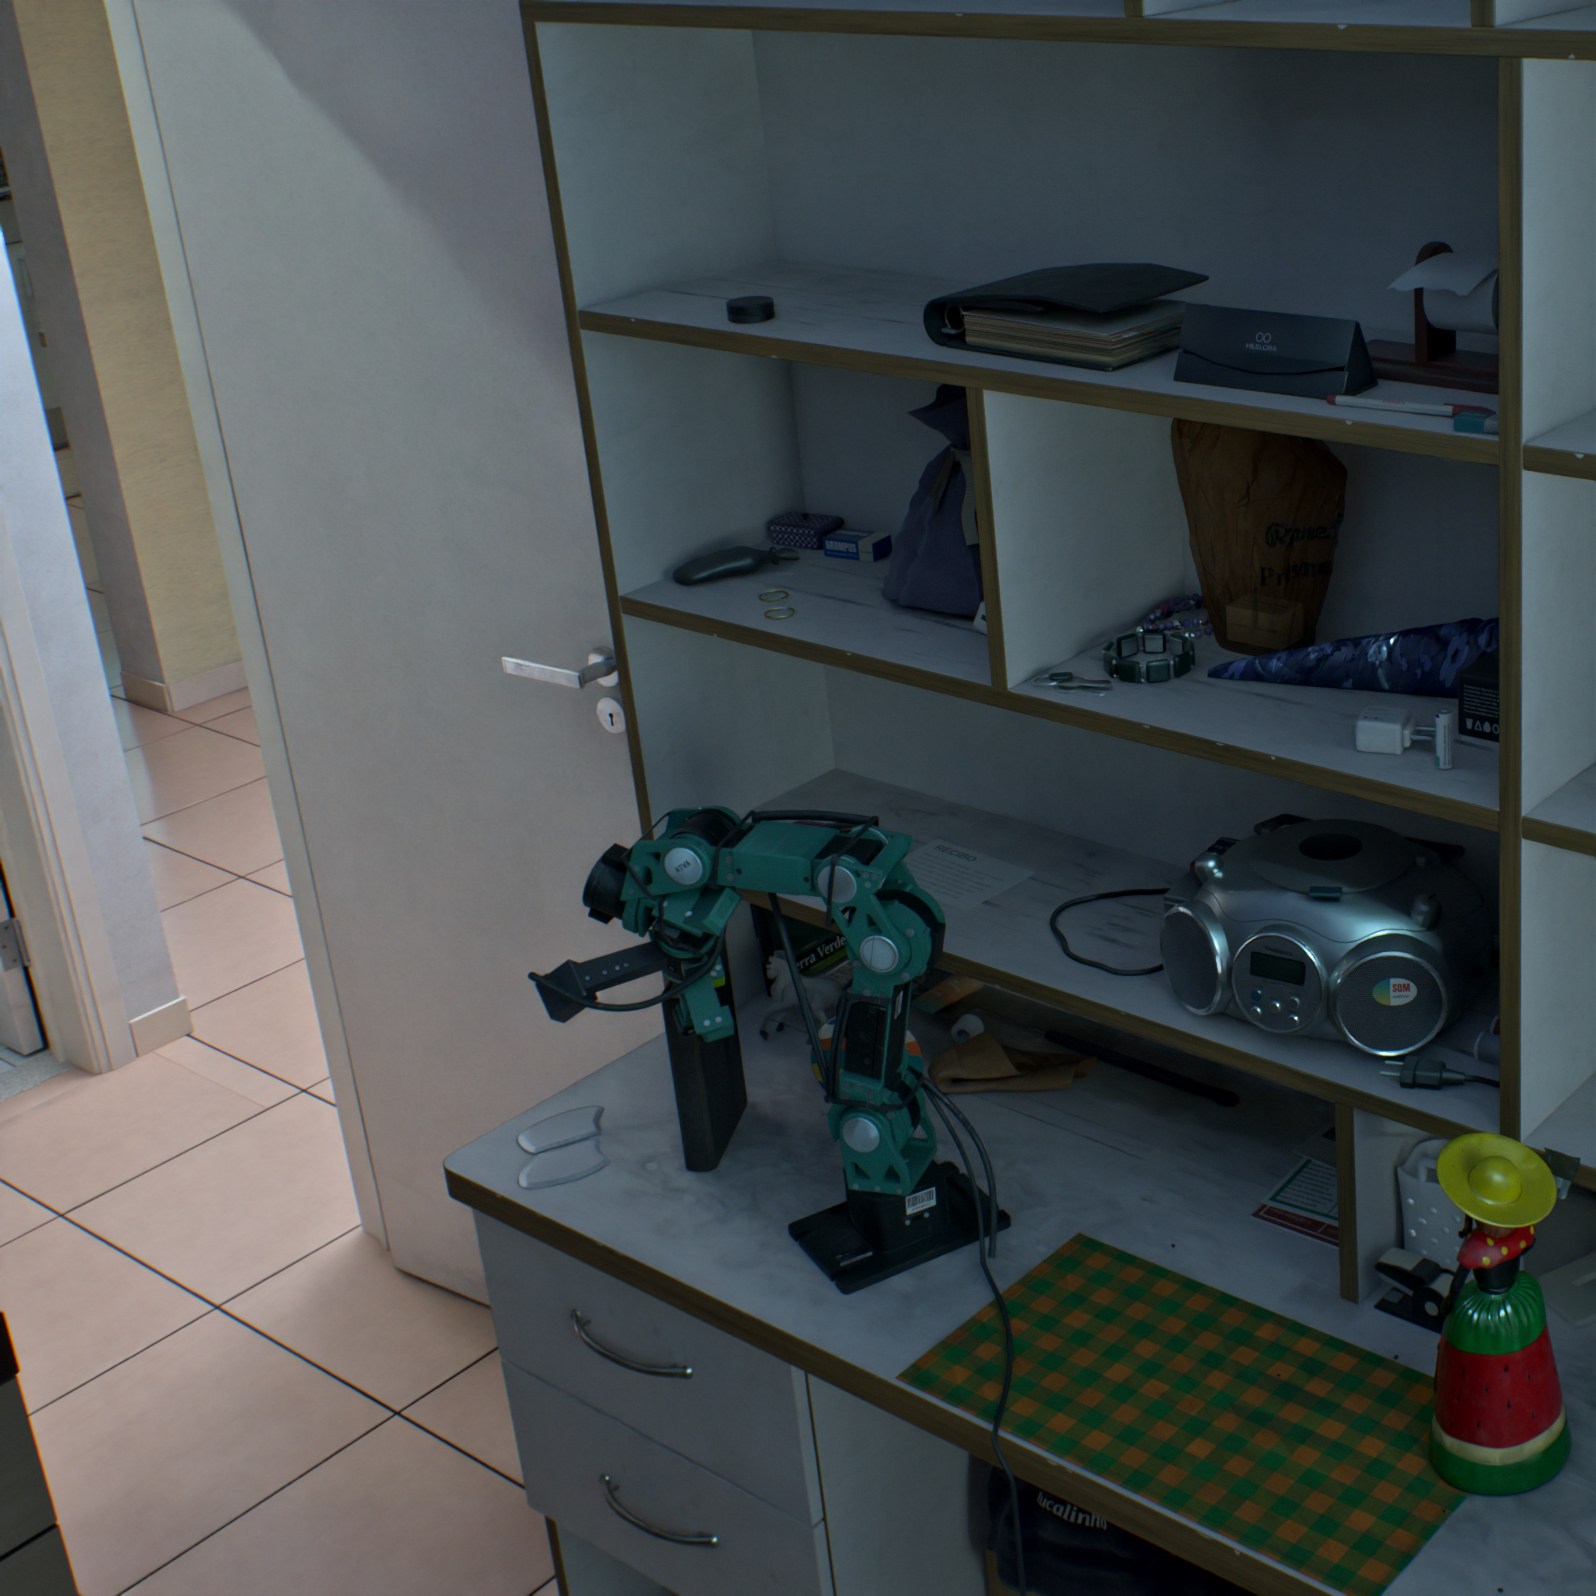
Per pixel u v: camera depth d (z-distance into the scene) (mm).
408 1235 3415
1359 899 2059
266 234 2825
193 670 5703
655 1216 2294
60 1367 3292
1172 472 2272
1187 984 2138
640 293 2378
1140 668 2123
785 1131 2428
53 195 5233
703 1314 2185
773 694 2635
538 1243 2366
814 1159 2376
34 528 3791
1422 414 1809
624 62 2310
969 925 2347
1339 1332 2077
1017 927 2338
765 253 2506
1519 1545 1821
